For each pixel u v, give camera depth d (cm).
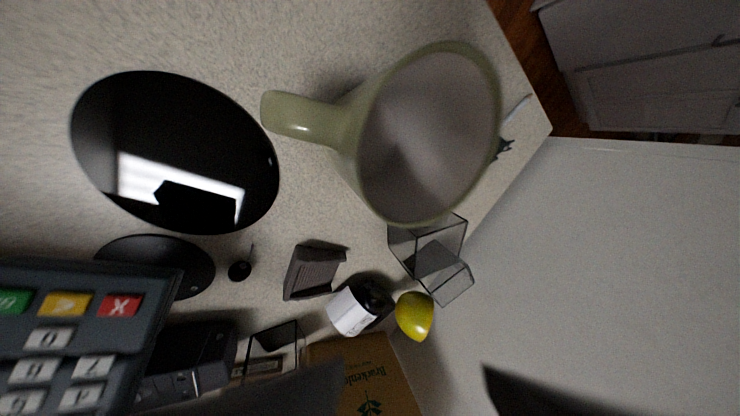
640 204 21.6
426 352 39.6
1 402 7.9
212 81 13.5
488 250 35.0
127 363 10.3
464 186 12.0
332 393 5.9
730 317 15.6
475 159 11.6
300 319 30.8
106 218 15.2
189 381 19.9
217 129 14.7
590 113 123.6
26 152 11.9
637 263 20.7
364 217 24.7
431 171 15.1
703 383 15.7
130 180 14.3
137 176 14.4
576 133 149.9
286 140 17.1
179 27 11.7
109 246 15.9
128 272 10.8
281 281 25.2
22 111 11.0
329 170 19.9
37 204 13.3
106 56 11.2
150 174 14.6
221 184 16.7
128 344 10.4
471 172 11.8
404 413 30.0
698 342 16.5
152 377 17.8
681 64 76.2
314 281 25.3
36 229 13.9
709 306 16.5
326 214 22.5
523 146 28.7
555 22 86.3
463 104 10.9
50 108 11.4
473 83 9.2
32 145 11.8
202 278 20.4
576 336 23.0
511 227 32.8
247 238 20.5
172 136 13.9
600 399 20.1
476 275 35.6
